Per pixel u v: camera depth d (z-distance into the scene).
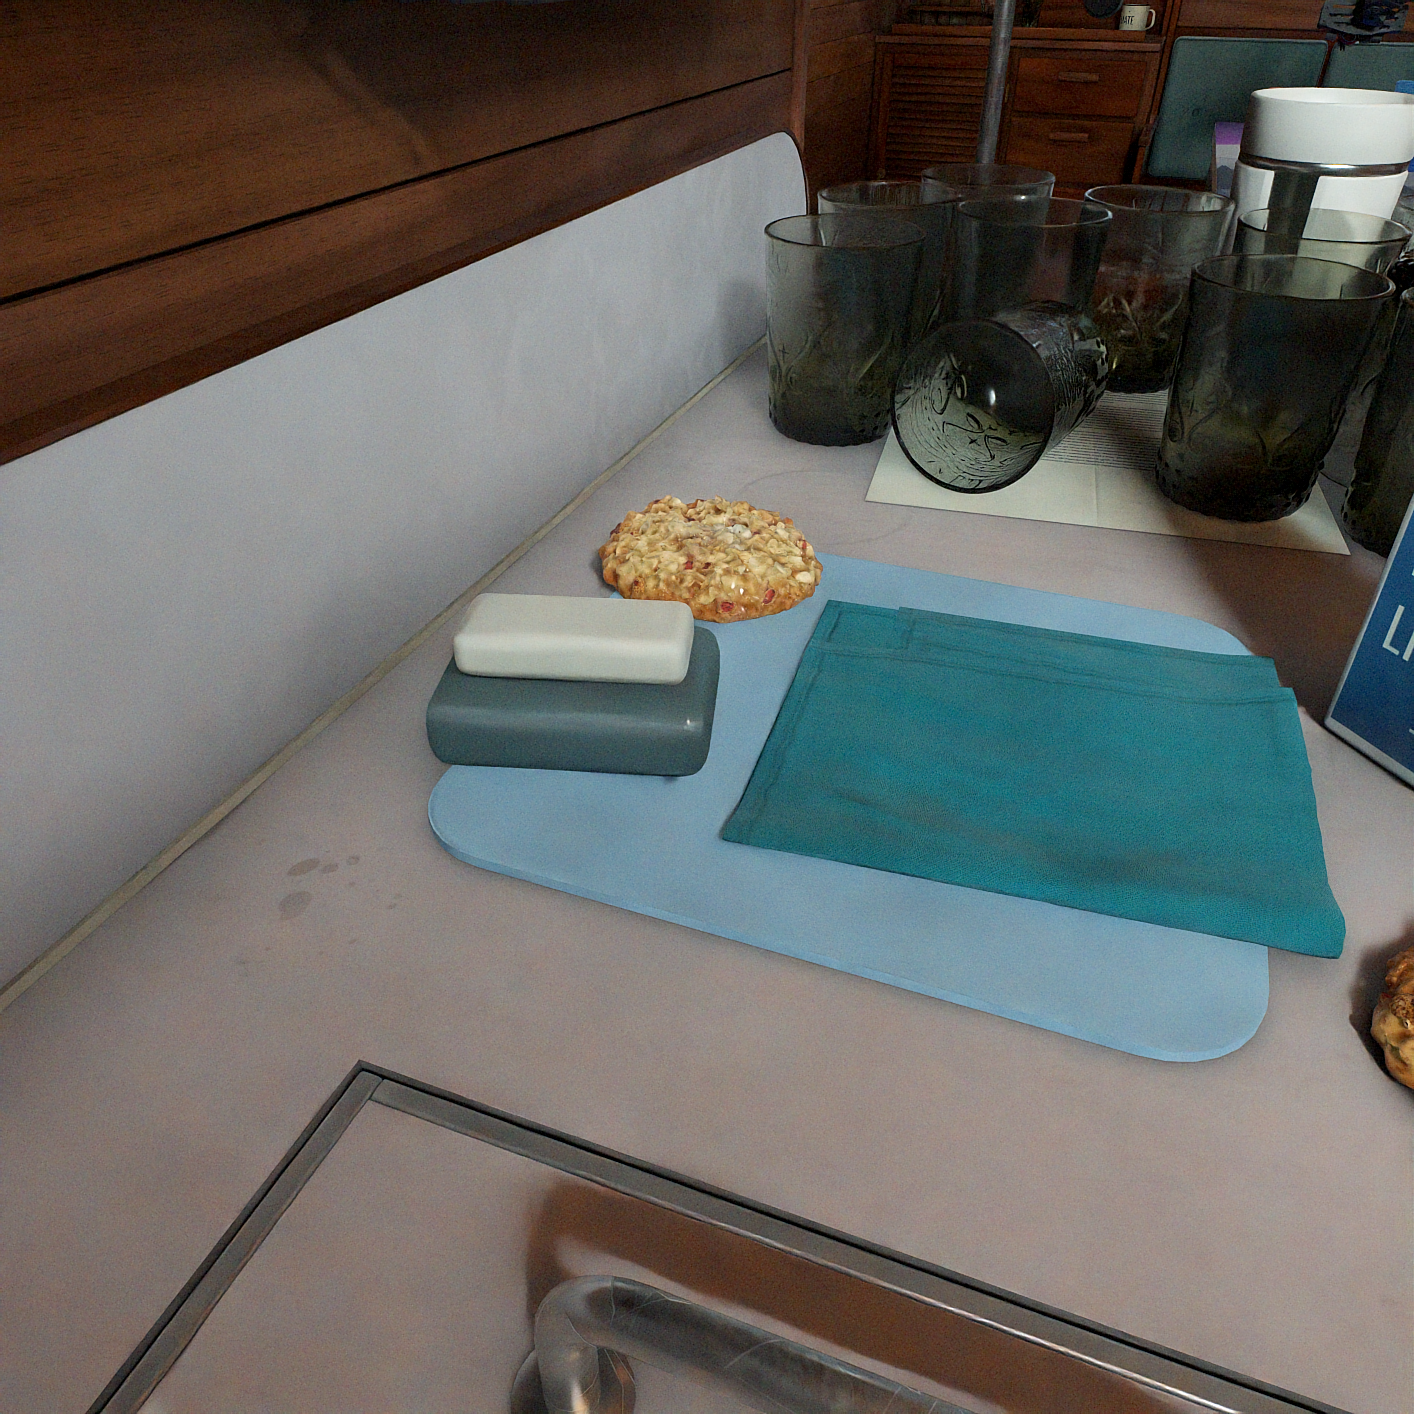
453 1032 0.267
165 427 0.285
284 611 0.343
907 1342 0.208
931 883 0.304
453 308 0.393
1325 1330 0.210
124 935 0.292
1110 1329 0.211
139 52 0.272
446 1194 0.232
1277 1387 0.202
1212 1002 0.270
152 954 0.287
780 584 0.421
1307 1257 0.222
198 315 0.306
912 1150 0.241
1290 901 0.283
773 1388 0.162
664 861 0.310
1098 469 0.550
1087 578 0.458
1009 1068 0.259
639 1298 0.171
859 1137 0.244
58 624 0.267
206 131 0.295
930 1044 0.264
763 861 0.310
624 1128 0.245
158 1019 0.270
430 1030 0.267
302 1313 0.212
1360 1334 0.210
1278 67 3.533
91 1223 0.227
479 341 0.413
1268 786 0.330
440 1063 0.259
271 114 0.315
